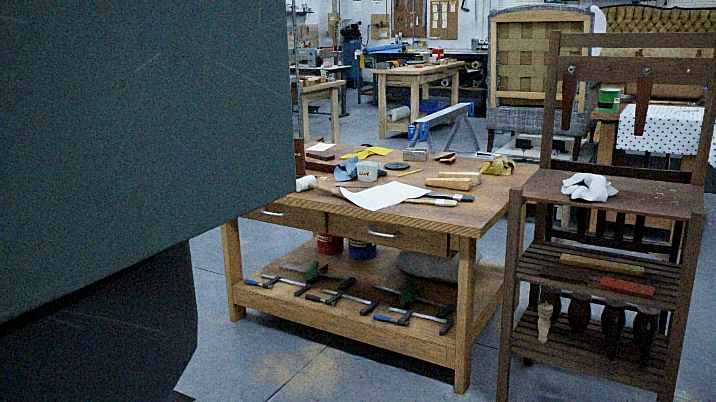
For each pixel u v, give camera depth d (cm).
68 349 8.6
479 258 287.8
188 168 9.9
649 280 195.1
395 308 254.7
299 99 518.1
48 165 7.7
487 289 272.7
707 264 343.0
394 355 258.4
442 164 285.6
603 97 360.0
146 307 10.1
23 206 7.4
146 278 10.0
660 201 180.2
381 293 271.2
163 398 10.8
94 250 8.5
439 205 223.3
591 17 373.4
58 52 7.6
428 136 436.8
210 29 9.9
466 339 223.6
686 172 205.1
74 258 8.2
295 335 276.5
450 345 227.3
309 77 561.8
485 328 278.8
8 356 7.8
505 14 400.0
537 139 479.1
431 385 236.9
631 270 197.3
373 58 956.3
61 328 8.5
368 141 700.0
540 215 227.2
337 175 269.1
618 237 226.3
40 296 7.8
